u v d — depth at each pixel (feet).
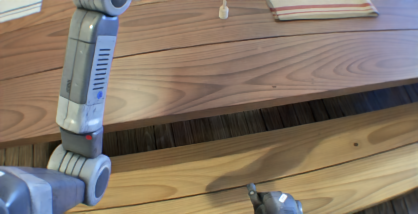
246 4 2.533
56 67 2.177
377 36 2.439
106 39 1.388
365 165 2.942
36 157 4.440
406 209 4.138
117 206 2.713
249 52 2.274
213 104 2.053
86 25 1.319
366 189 2.816
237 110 2.123
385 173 2.897
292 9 2.489
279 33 2.382
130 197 2.753
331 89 2.141
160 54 2.244
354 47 2.354
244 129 4.775
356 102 5.074
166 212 2.699
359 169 2.921
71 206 1.416
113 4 1.309
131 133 4.695
